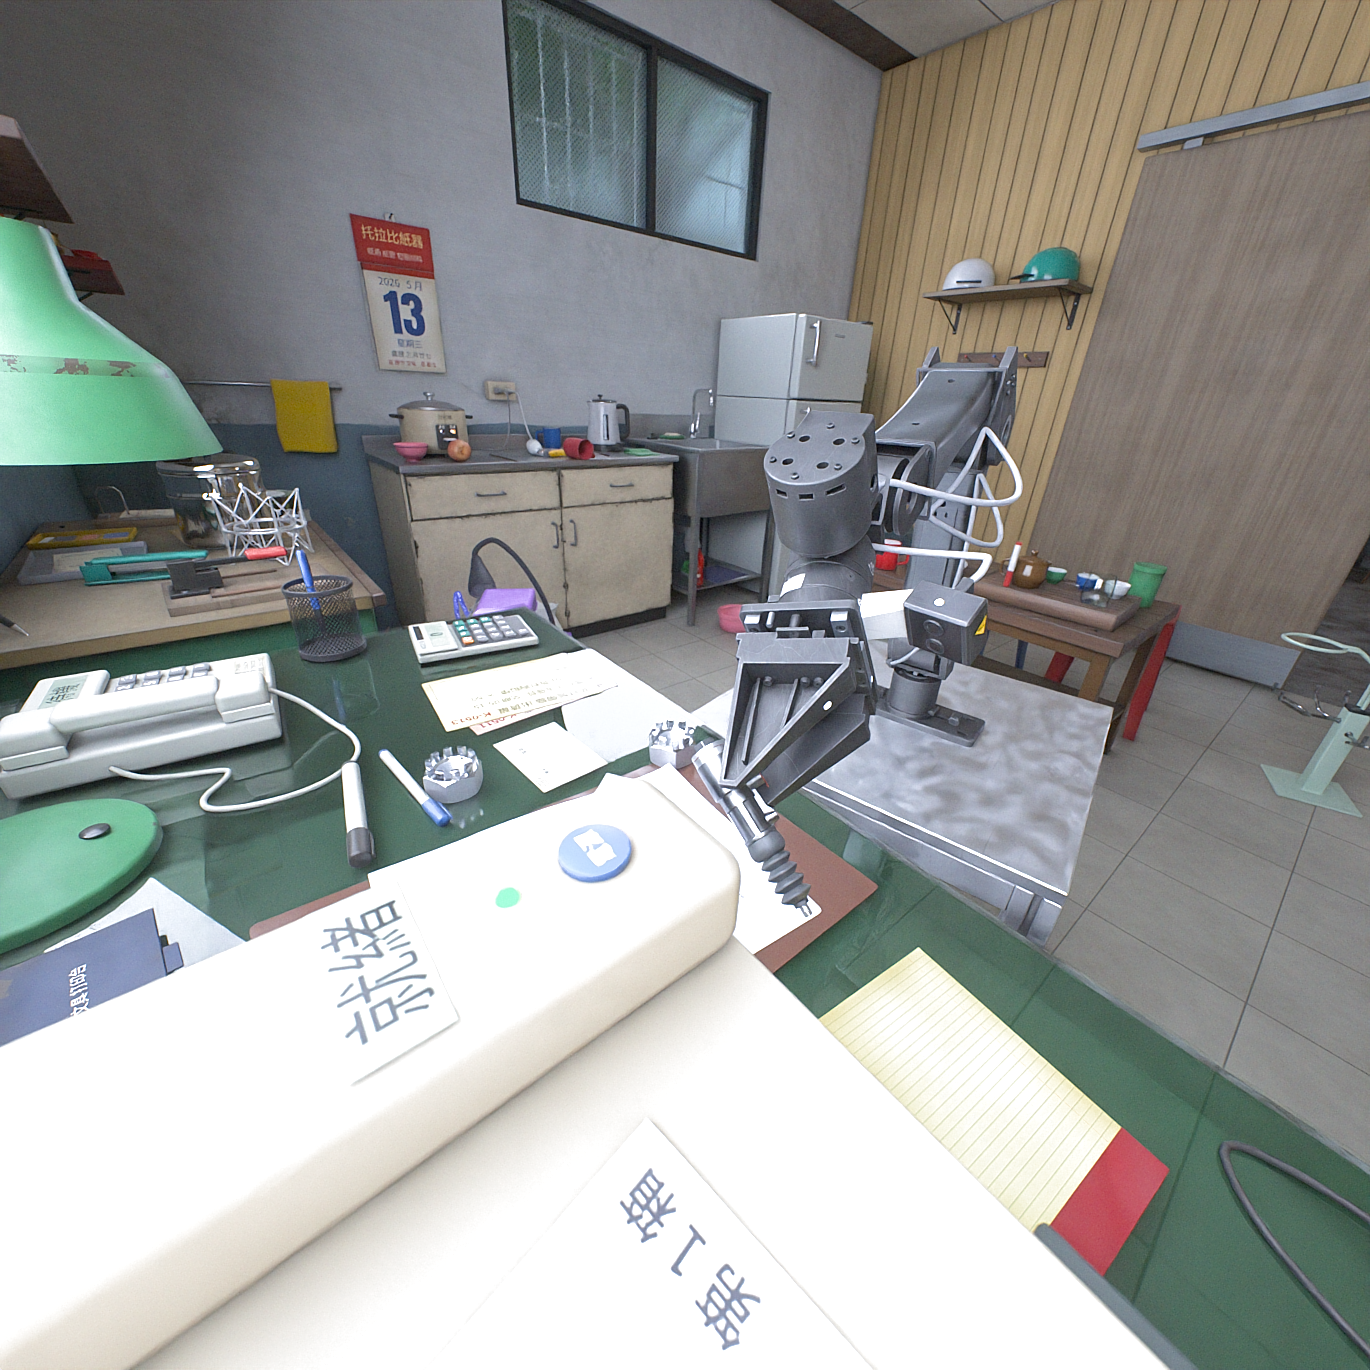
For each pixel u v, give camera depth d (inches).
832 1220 4.57
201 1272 3.66
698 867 6.08
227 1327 3.92
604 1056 5.61
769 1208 4.62
